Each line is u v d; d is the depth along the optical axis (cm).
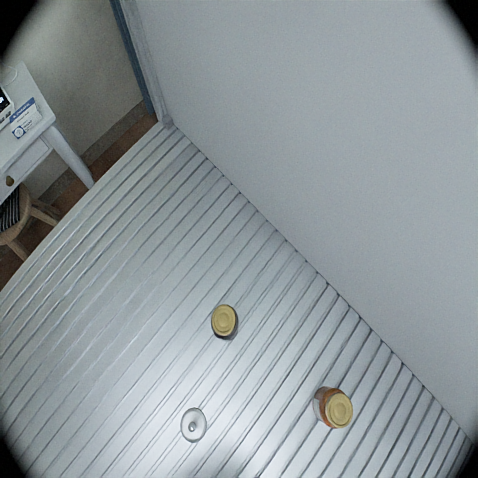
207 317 68.5
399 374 62.8
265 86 43.0
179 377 63.4
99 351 65.1
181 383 62.9
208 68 52.0
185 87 64.7
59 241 74.6
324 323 67.0
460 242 31.2
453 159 26.1
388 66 25.9
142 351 66.4
